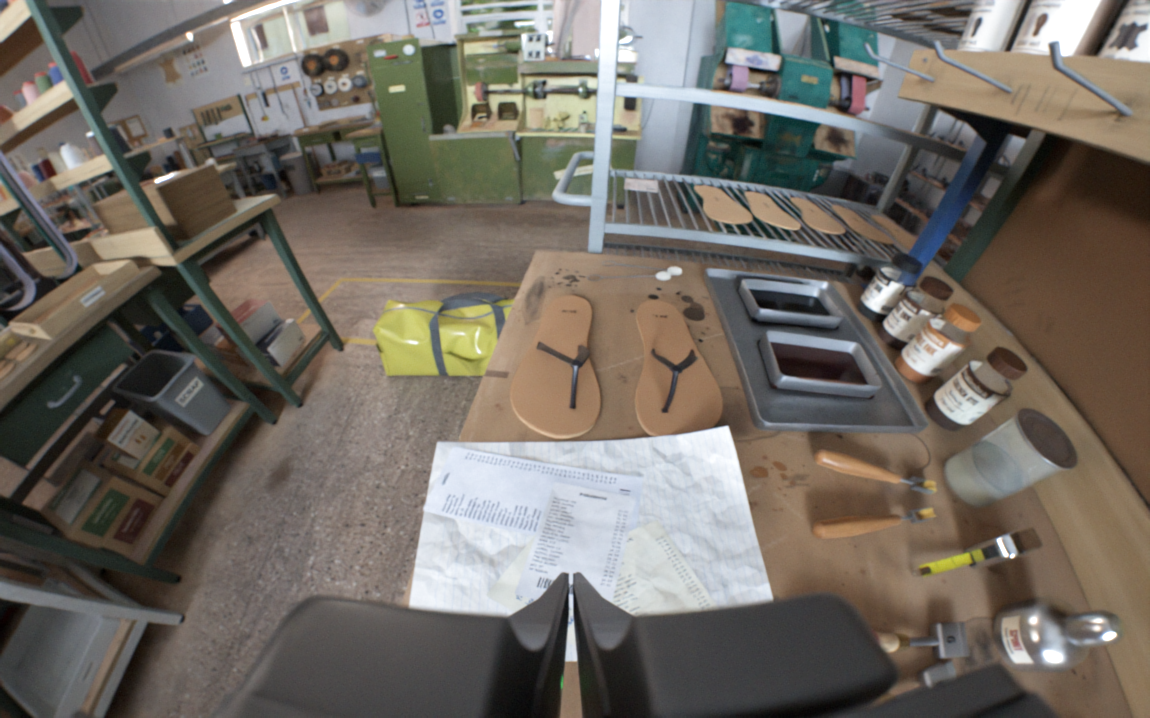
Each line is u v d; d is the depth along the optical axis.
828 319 0.468
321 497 1.161
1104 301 0.235
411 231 2.785
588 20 2.544
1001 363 0.268
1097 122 0.103
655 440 0.351
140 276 0.737
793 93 1.725
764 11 1.519
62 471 0.970
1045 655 0.125
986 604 0.195
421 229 2.806
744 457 0.339
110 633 0.547
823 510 0.291
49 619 0.525
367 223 2.986
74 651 0.486
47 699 0.365
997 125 0.283
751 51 1.629
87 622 0.558
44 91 0.406
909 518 0.264
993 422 0.347
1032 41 0.137
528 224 2.810
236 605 0.841
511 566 0.266
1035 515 0.245
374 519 1.114
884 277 0.456
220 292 2.238
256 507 1.108
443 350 1.435
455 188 2.944
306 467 1.248
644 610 0.238
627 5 2.507
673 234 0.611
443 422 1.421
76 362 0.606
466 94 2.541
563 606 0.078
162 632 0.721
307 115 3.525
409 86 2.269
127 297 0.710
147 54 2.241
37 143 2.114
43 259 0.825
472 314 1.513
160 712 0.535
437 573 0.261
